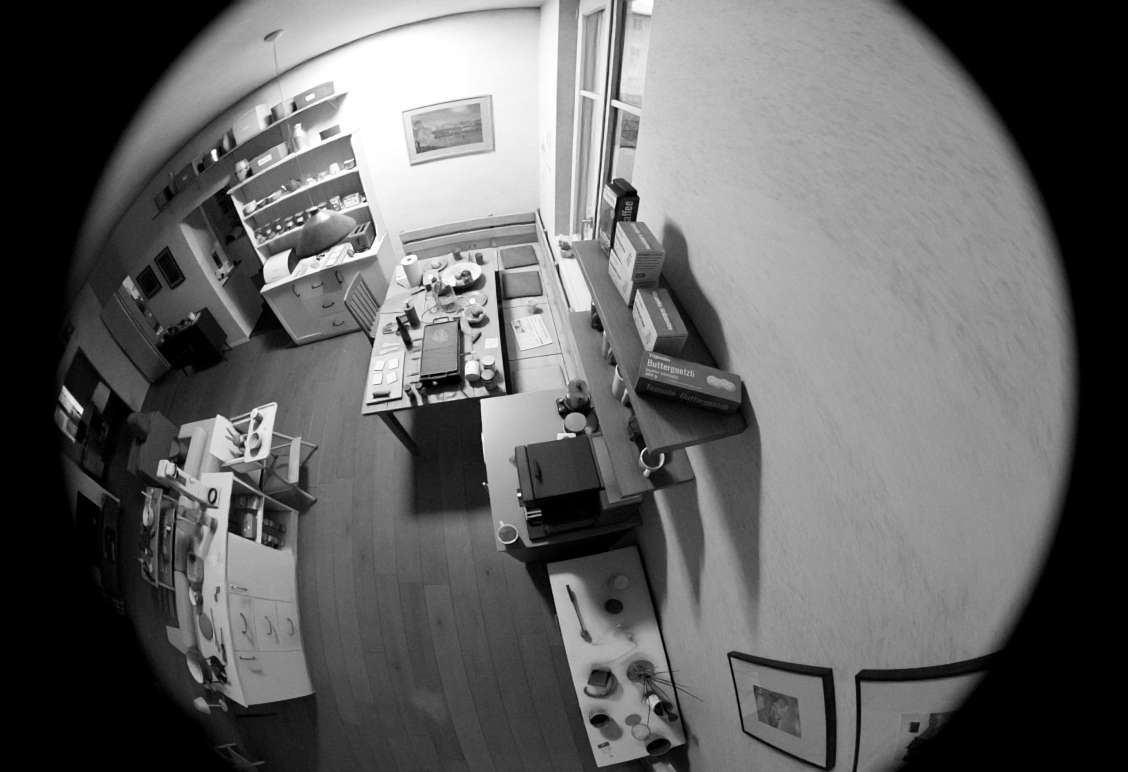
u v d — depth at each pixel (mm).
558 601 1181
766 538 506
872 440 280
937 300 165
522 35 1440
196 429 1375
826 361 354
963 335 138
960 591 94
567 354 2349
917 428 210
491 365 1821
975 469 122
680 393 554
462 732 1160
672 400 577
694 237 624
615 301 732
